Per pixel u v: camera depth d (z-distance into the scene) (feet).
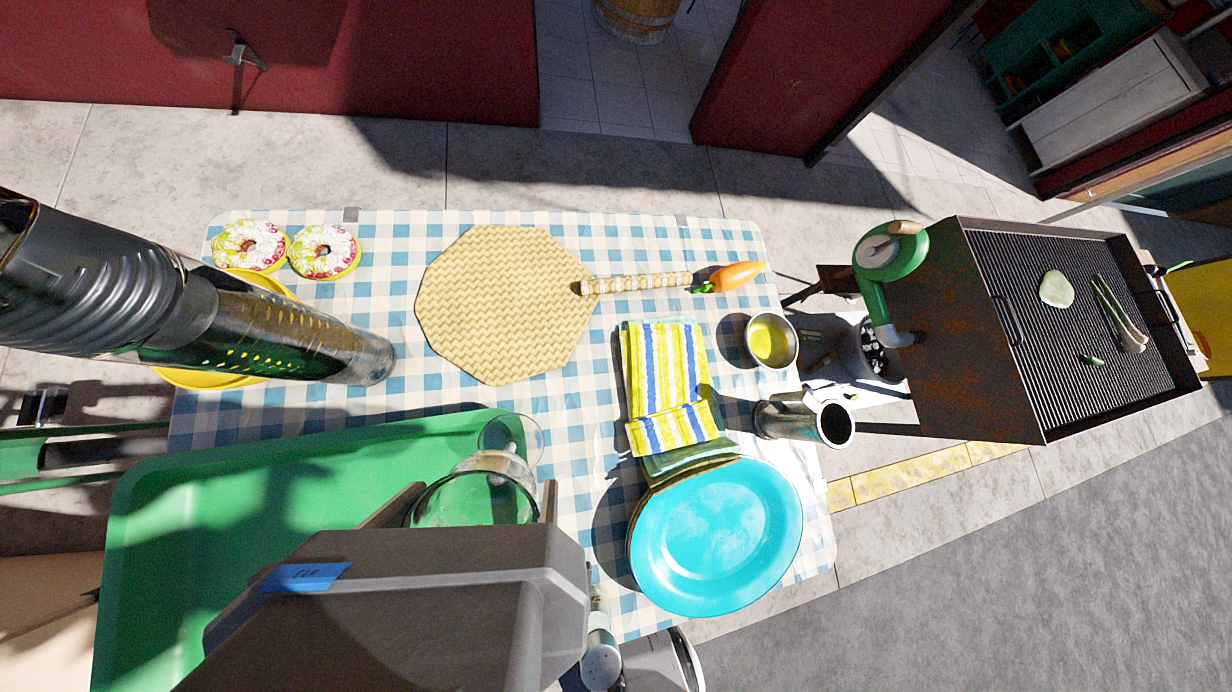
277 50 3.056
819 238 5.304
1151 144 6.164
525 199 4.157
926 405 1.876
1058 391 1.638
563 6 5.277
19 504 2.351
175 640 0.744
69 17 2.516
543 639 0.286
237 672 0.177
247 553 0.835
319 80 3.407
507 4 2.990
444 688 0.182
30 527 2.336
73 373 2.637
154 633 0.713
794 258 5.040
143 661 0.687
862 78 4.195
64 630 1.588
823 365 3.653
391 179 3.797
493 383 1.098
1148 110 6.141
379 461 0.969
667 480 1.028
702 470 1.019
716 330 1.384
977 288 1.583
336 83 3.470
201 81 3.200
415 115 4.019
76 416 2.574
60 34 2.610
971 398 1.647
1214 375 3.786
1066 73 7.482
